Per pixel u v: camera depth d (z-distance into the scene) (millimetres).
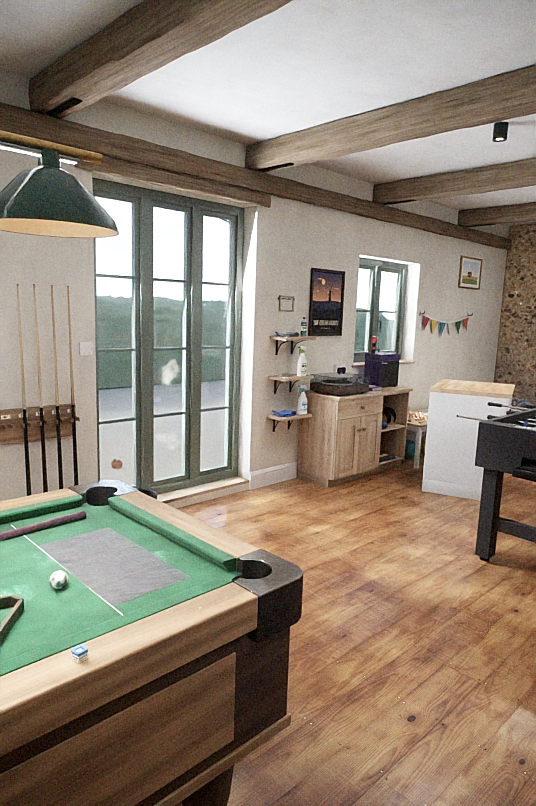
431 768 1914
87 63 2653
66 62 2802
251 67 2908
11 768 1032
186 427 4478
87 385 3654
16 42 2718
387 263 6005
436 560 3548
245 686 1455
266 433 4878
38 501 1995
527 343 7525
